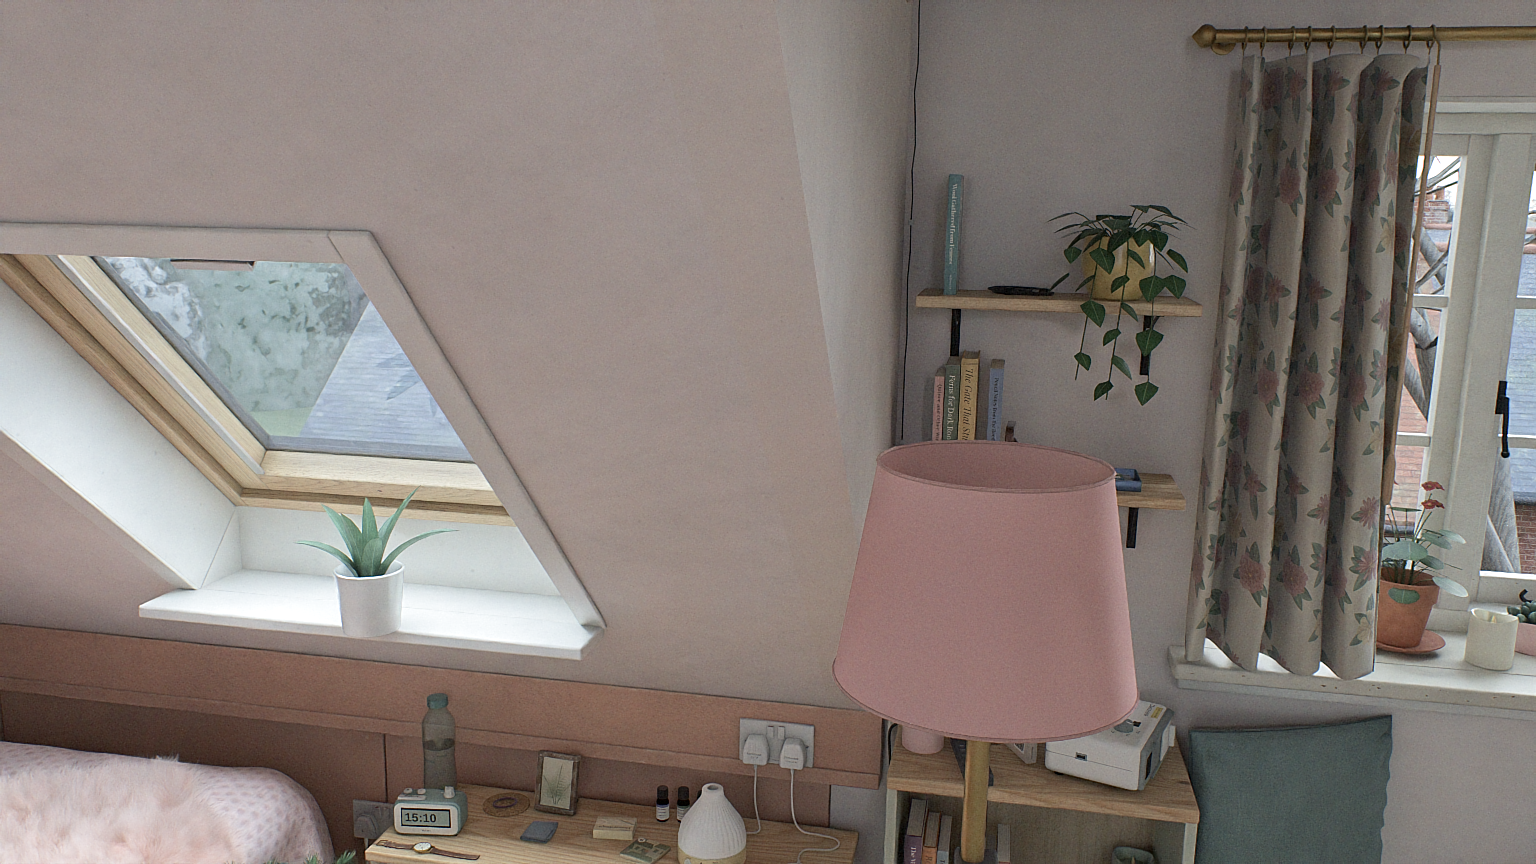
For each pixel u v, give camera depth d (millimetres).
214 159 1236
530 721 2504
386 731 2573
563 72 1062
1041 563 1175
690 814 2230
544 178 1184
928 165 2199
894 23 1862
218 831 2167
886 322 2000
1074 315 2194
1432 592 2208
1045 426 2240
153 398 2135
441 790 2367
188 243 1353
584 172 1167
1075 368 2210
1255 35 1961
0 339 1839
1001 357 2234
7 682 2757
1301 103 1925
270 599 2278
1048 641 1178
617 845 2314
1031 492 1170
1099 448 2228
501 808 2436
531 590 2336
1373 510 2022
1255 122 1928
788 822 2494
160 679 2676
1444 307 2302
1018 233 2188
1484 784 2195
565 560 1943
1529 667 2180
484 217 1249
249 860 2171
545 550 1917
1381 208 1917
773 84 1037
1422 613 2221
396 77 1098
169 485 2232
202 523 2331
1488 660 2164
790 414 1481
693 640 2176
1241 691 2238
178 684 2669
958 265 2118
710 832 2195
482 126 1135
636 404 1516
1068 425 2232
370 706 2577
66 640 2709
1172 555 2235
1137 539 2243
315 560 2422
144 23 1089
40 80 1175
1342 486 2047
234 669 2631
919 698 1201
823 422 1485
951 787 2039
